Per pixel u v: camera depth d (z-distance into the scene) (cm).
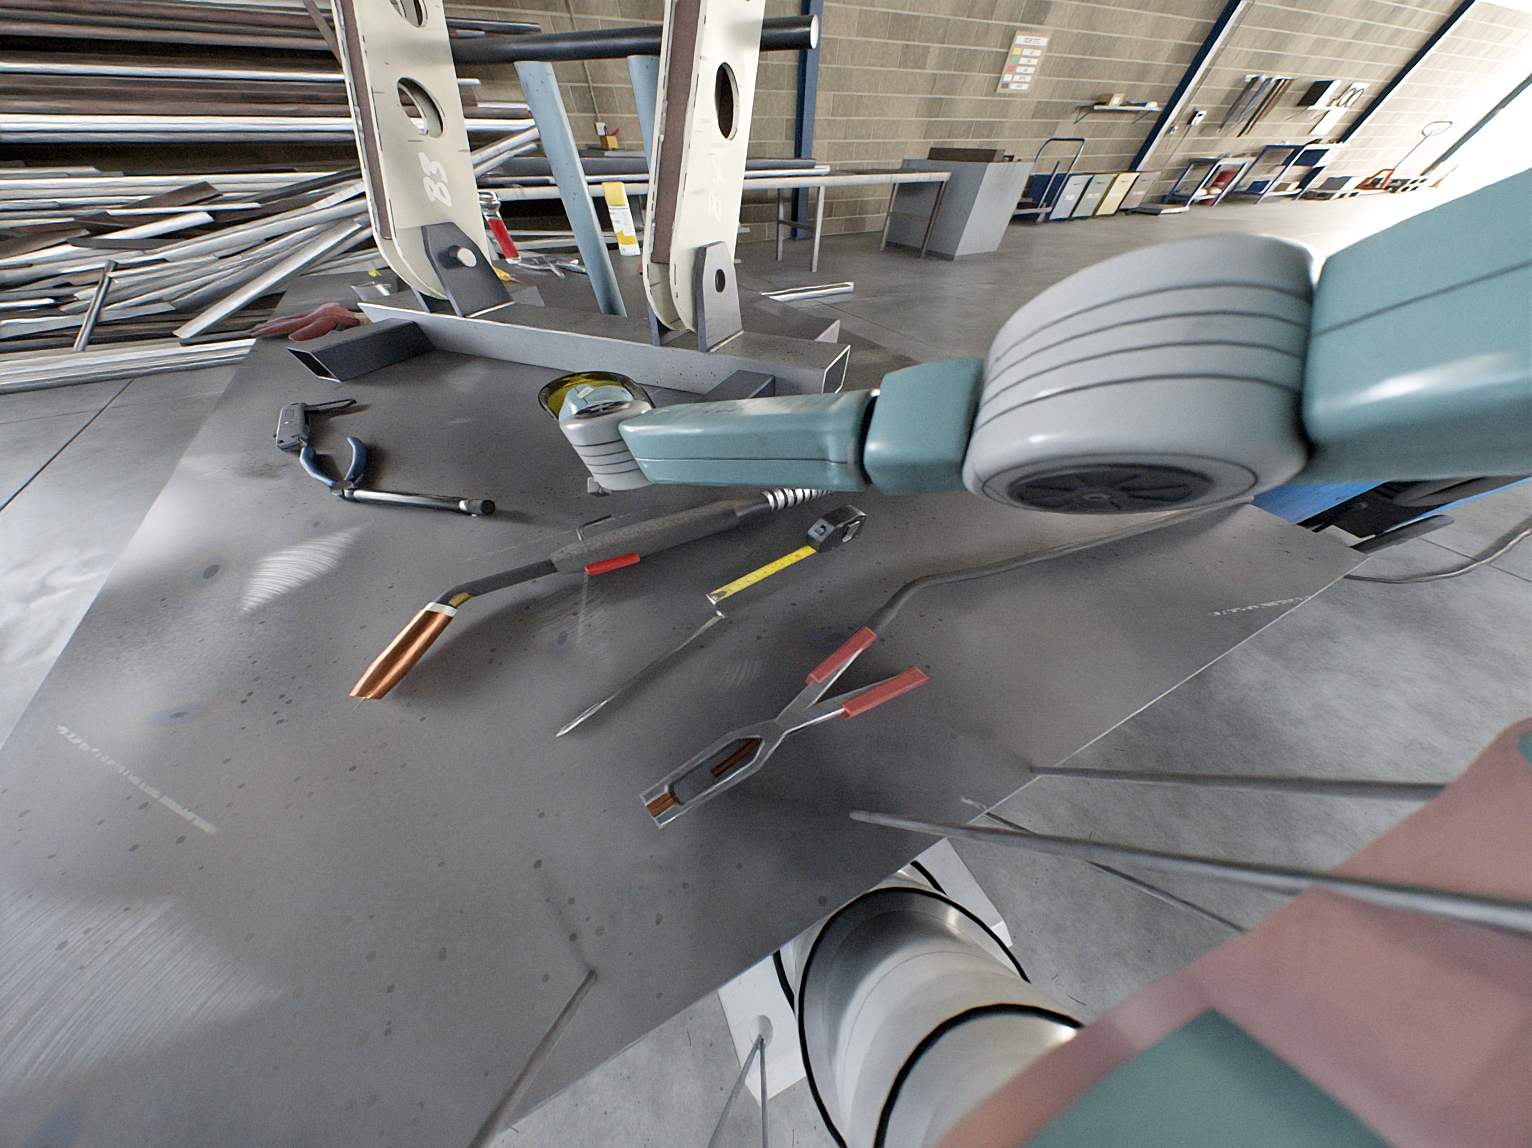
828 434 19.8
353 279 113.0
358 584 36.9
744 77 44.5
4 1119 16.9
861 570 38.1
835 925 26.3
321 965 20.0
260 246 259.0
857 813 23.7
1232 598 35.8
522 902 21.7
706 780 25.8
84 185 260.4
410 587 36.7
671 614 34.6
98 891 22.0
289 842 23.5
